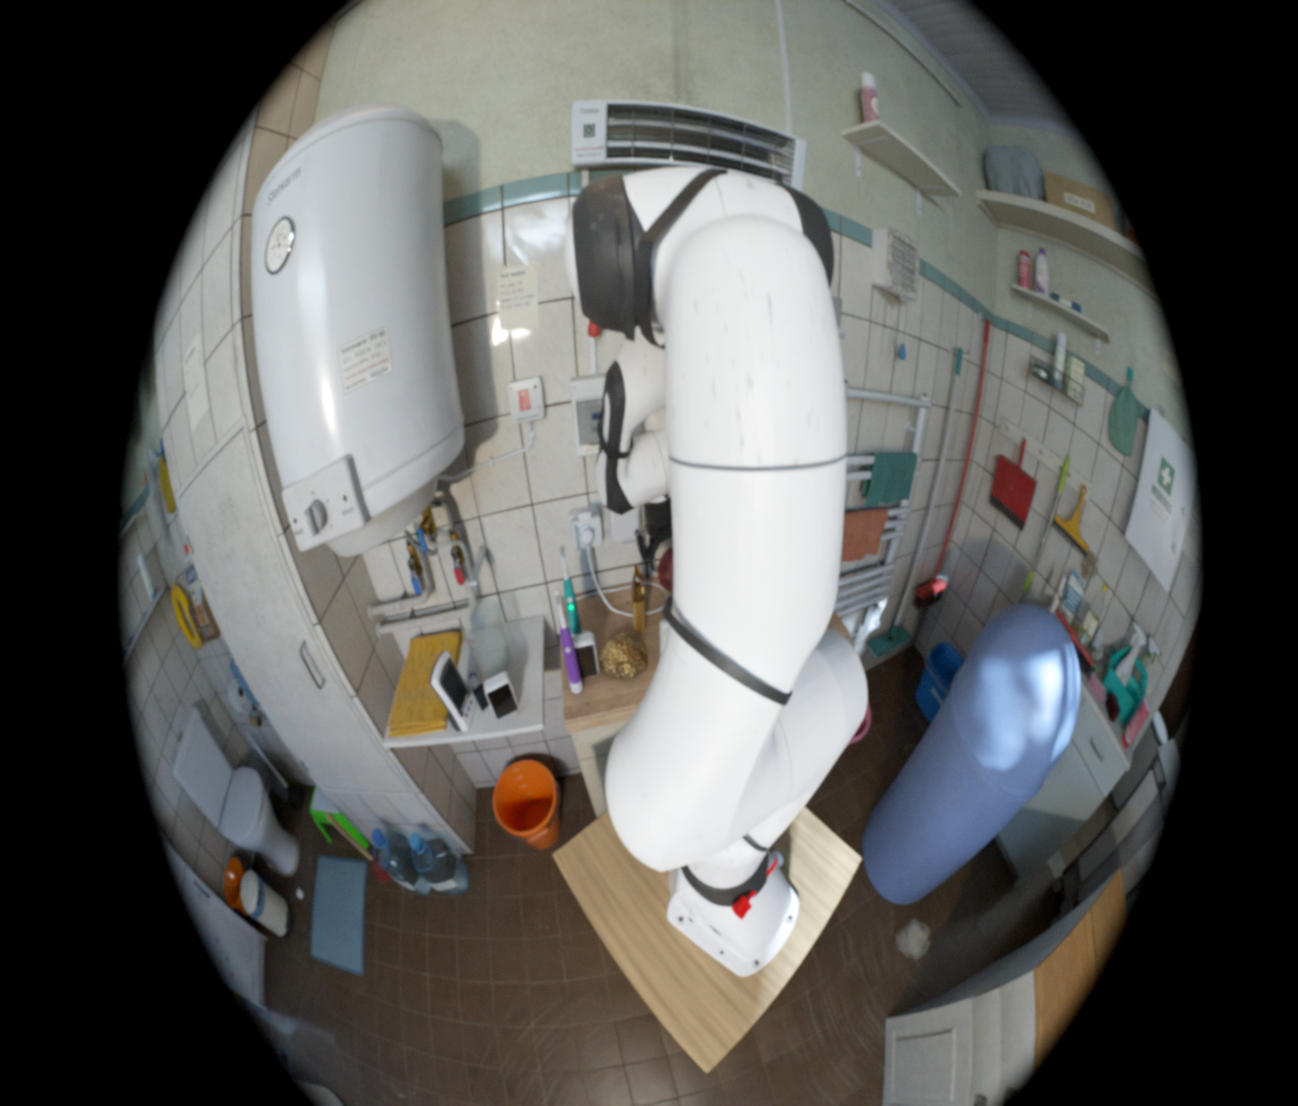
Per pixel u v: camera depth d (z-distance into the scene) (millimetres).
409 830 992
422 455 450
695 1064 622
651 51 407
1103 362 364
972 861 889
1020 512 1009
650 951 382
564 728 1312
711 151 523
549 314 689
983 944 587
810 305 131
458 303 609
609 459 504
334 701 643
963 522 1432
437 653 887
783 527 158
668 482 585
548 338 714
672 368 168
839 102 501
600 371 784
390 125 187
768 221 126
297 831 895
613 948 384
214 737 562
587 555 1001
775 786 220
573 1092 522
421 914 896
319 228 183
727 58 433
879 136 480
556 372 756
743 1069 587
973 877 833
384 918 819
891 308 858
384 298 313
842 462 162
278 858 654
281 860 670
